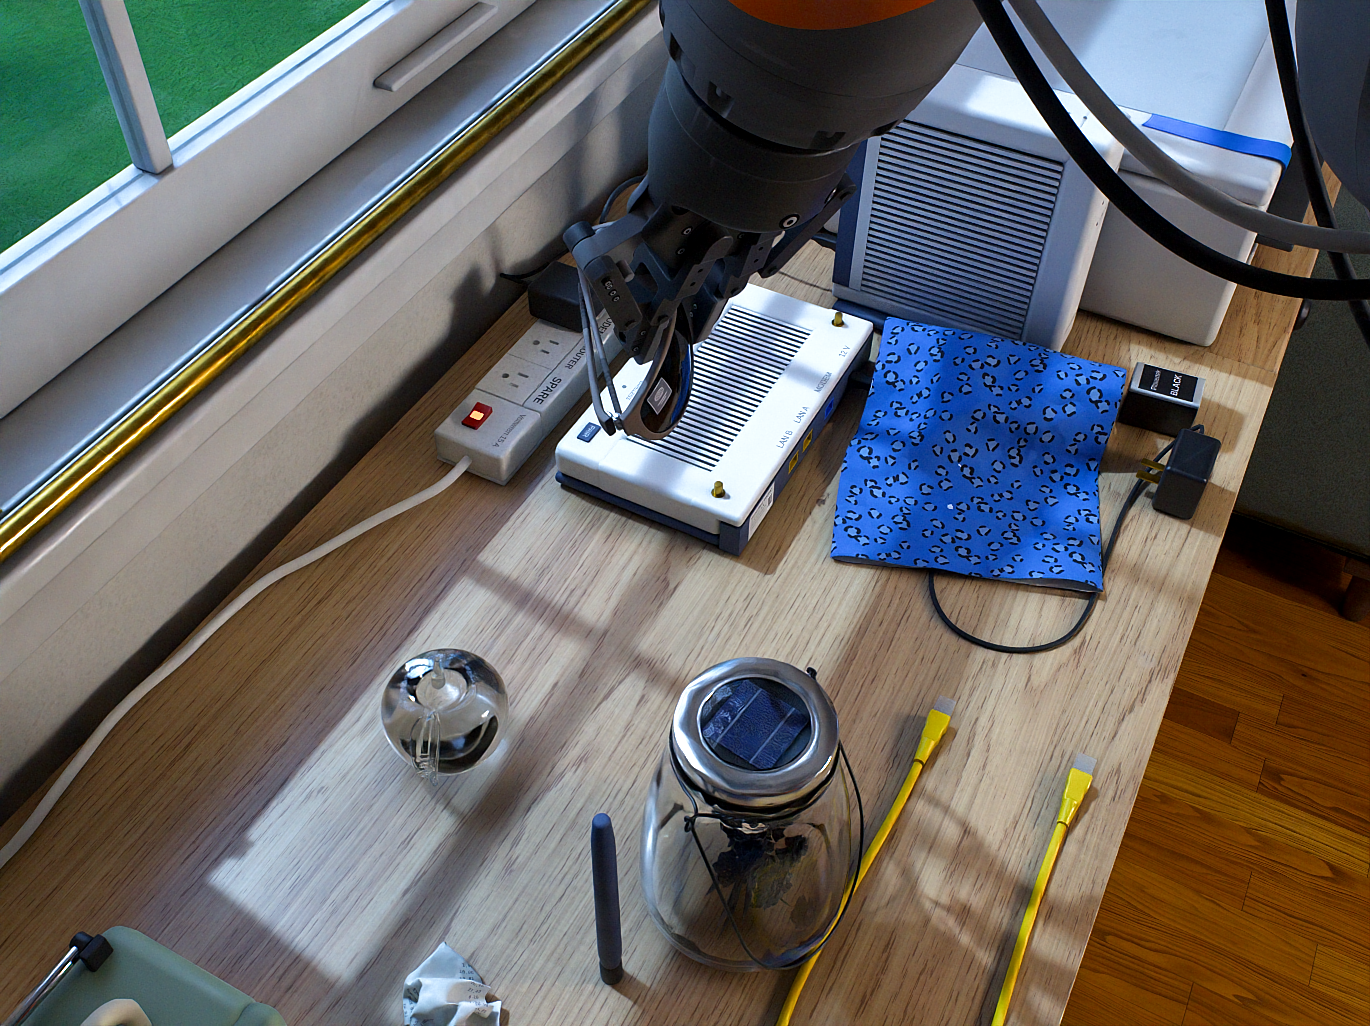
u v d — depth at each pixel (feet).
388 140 3.234
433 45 3.300
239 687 2.782
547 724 2.728
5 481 2.447
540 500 3.153
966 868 2.519
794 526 3.106
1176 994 4.913
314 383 3.021
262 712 2.740
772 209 1.568
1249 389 3.447
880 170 3.282
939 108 3.094
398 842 2.543
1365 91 0.839
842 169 1.569
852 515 3.104
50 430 2.539
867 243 3.447
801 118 1.373
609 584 2.981
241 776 2.637
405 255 3.014
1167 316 3.512
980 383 3.233
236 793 2.611
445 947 2.348
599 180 4.037
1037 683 2.810
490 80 3.430
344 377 3.200
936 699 2.780
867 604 2.950
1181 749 5.632
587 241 1.665
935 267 3.440
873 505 3.142
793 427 3.142
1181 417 3.269
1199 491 3.053
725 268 1.870
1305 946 5.045
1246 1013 4.868
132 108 2.595
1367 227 4.810
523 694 2.777
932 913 2.457
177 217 2.771
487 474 3.182
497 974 2.370
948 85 3.126
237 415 2.816
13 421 2.554
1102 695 2.791
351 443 3.329
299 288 2.770
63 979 1.893
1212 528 3.116
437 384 3.426
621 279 1.692
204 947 2.398
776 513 3.133
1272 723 5.726
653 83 4.133
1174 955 5.015
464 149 3.136
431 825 2.569
